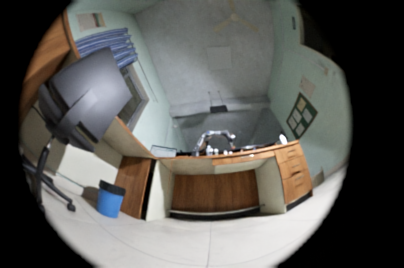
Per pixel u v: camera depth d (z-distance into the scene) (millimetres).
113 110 494
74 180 451
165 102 3046
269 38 1319
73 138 280
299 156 617
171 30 1660
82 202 361
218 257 146
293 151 691
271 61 1789
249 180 1208
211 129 4205
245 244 196
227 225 619
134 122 1716
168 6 1154
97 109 383
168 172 1355
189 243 314
